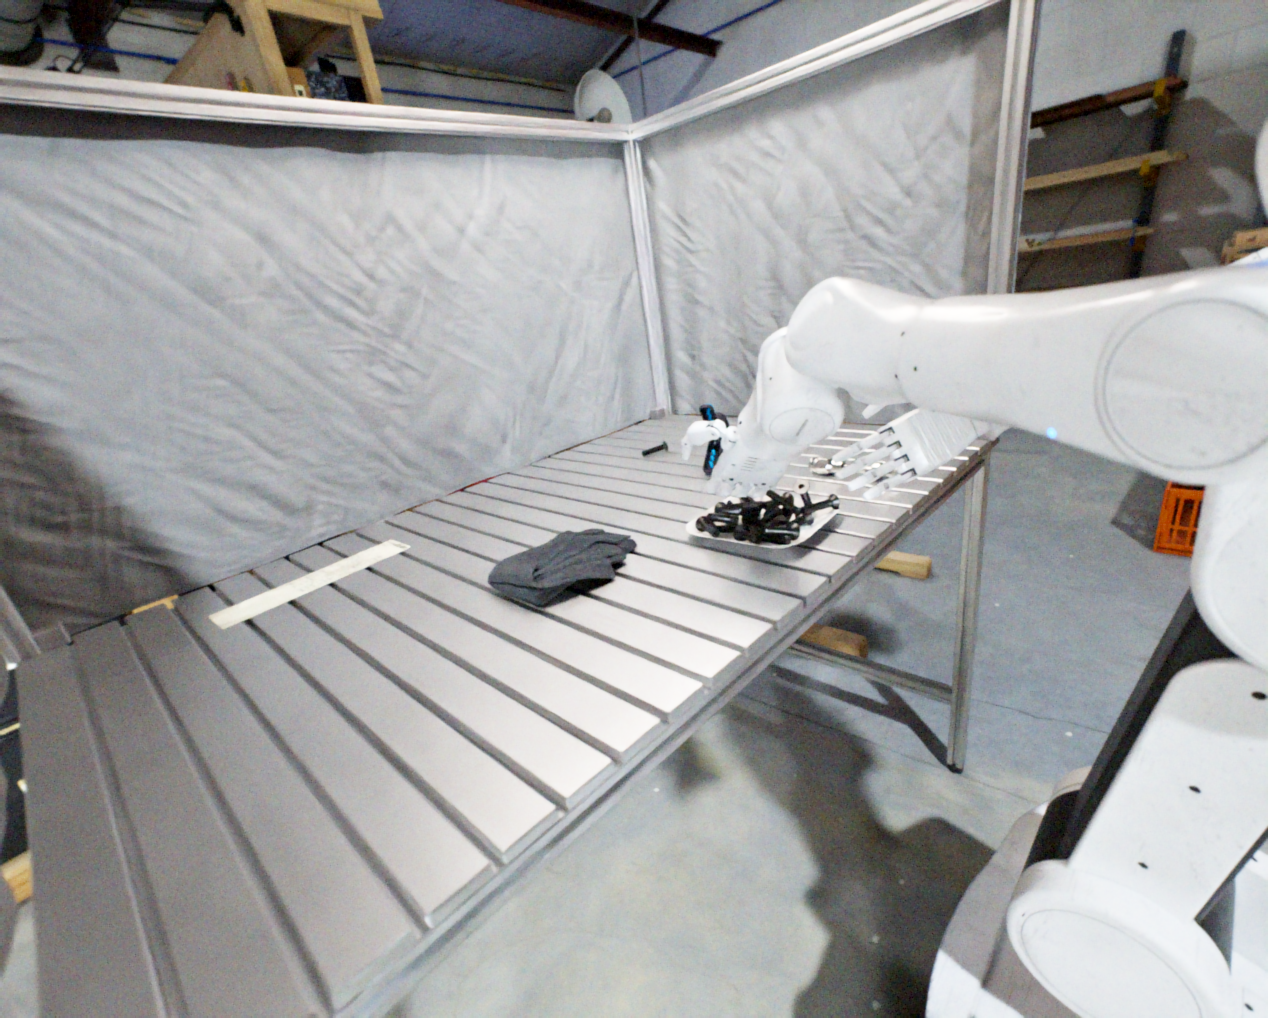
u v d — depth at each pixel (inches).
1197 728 18.22
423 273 44.50
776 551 30.88
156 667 28.92
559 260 53.03
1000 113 37.23
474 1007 42.58
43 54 160.05
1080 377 12.00
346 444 42.59
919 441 30.19
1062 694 62.23
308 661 27.38
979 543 45.99
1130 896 21.24
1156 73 167.98
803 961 42.25
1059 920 22.30
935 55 38.50
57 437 32.36
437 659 25.98
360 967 14.00
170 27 176.97
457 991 43.73
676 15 243.41
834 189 45.65
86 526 33.80
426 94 231.83
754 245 51.43
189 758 22.87
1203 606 15.96
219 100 33.63
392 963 14.47
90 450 33.40
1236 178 165.85
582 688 22.66
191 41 180.66
